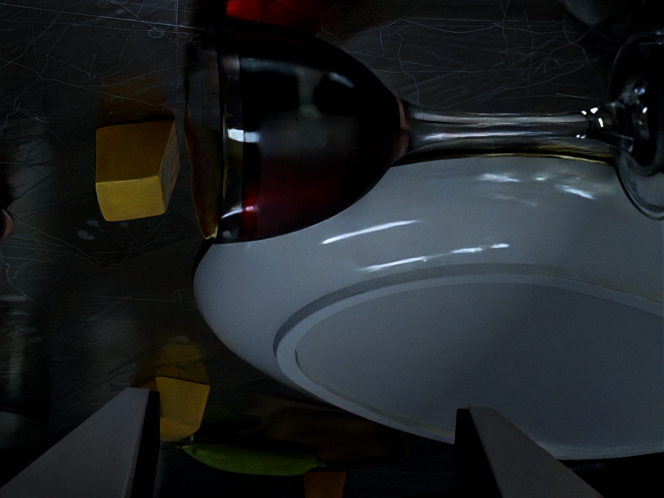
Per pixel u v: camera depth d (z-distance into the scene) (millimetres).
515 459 184
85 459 183
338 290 444
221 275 471
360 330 474
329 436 680
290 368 501
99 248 481
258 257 451
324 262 436
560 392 532
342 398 533
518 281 426
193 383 609
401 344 486
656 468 2778
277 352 486
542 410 552
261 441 689
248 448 683
